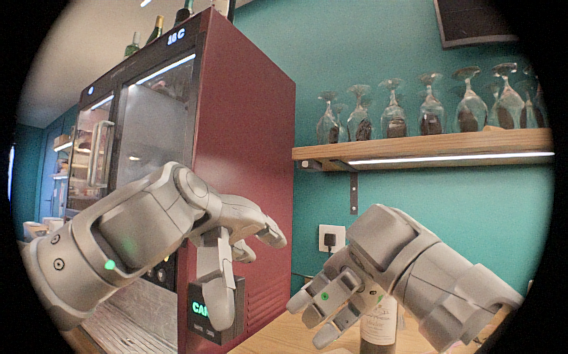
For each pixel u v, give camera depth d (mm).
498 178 548
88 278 126
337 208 759
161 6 1097
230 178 514
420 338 496
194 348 407
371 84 750
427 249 160
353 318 302
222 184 492
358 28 792
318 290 334
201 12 488
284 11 971
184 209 172
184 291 407
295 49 917
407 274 157
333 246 720
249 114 580
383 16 751
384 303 424
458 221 587
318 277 340
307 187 821
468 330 121
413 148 456
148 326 709
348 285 280
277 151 690
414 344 473
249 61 586
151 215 146
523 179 515
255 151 596
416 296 149
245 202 274
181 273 416
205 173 454
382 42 744
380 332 418
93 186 610
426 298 143
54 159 2557
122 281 142
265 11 1027
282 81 730
